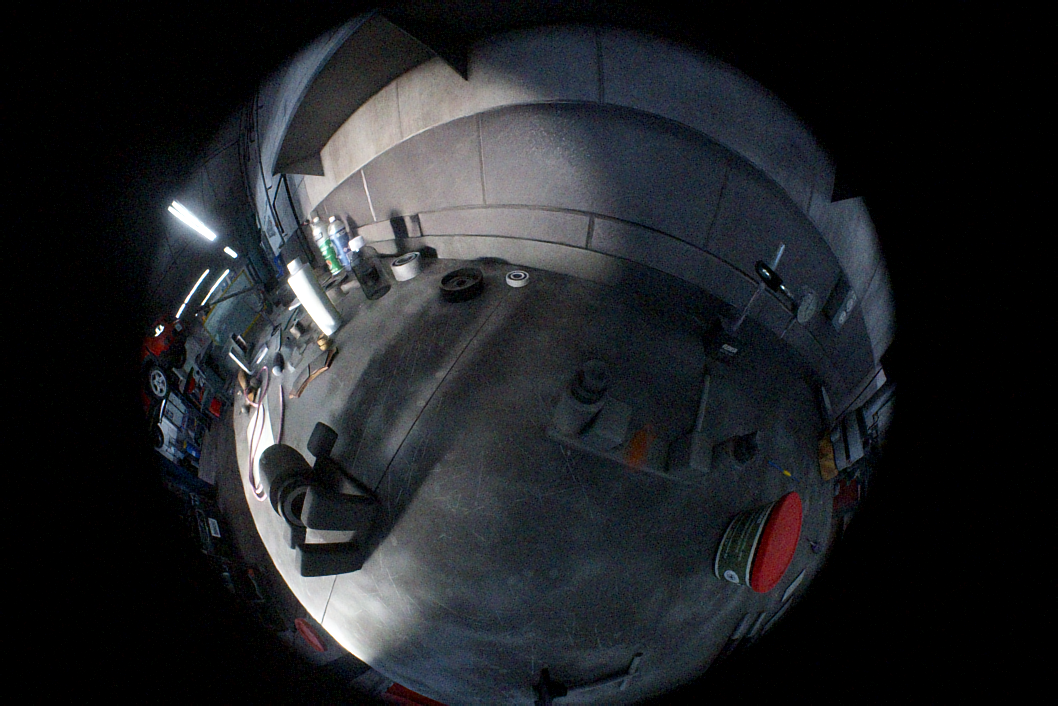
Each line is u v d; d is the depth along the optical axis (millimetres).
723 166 81
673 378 201
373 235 454
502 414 186
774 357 197
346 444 155
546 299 299
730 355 191
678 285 258
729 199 114
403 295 330
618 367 216
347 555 58
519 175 242
